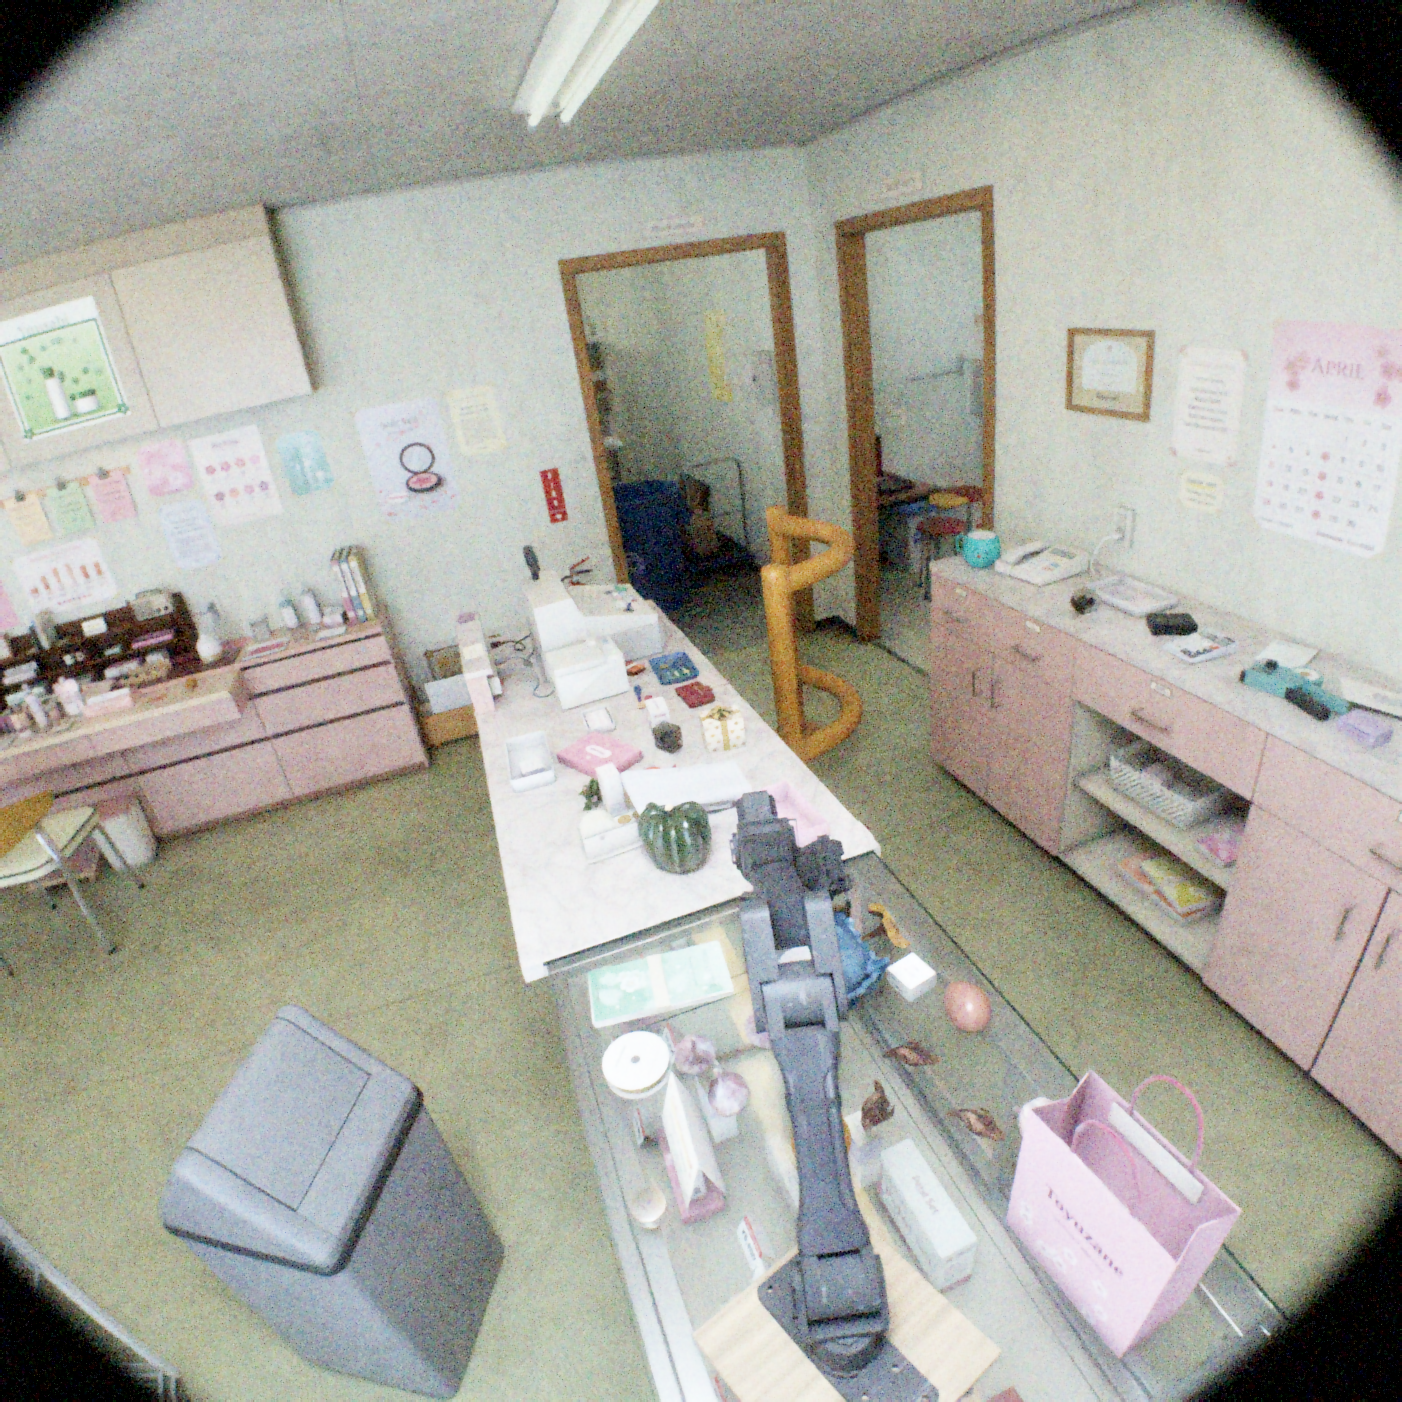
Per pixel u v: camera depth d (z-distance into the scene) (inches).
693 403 233.87
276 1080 47.69
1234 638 74.96
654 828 52.63
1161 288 76.90
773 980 28.70
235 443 125.93
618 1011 44.14
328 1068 50.52
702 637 183.13
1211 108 63.81
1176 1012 76.77
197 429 123.34
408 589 145.22
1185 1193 24.18
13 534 119.48
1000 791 104.27
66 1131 79.80
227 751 132.46
